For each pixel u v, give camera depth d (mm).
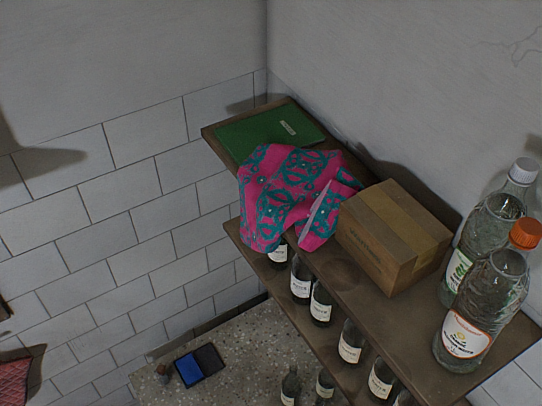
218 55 1205
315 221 926
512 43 676
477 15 706
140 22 1046
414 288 883
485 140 782
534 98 681
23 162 1105
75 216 1281
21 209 1179
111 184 1279
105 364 1786
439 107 839
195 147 1356
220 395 1671
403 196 895
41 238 1267
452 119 824
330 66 1063
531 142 712
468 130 804
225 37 1184
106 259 1447
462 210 889
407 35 837
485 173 809
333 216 924
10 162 1087
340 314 1252
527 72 674
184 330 1934
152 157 1296
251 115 1206
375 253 846
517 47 672
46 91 1030
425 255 824
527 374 916
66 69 1023
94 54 1036
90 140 1162
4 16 899
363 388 1127
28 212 1195
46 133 1090
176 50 1134
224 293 1920
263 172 1059
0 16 896
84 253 1382
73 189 1224
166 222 1484
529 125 704
